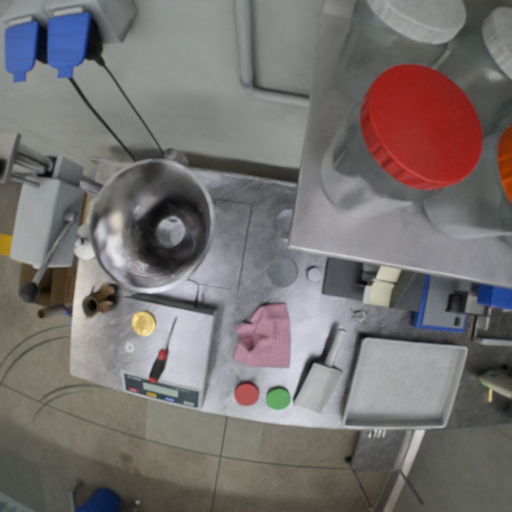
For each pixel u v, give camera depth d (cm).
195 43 35.1
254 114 55.5
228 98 50.4
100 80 46.1
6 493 168.5
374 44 26.1
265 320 81.5
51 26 21.7
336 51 26.0
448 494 112.6
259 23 29.9
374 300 74.5
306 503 169.9
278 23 29.5
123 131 72.5
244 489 170.4
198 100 52.4
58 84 47.1
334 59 26.0
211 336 79.4
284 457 171.3
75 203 52.6
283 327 84.3
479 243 25.4
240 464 171.1
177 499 170.0
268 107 51.7
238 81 44.2
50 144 88.2
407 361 84.0
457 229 25.4
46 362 173.2
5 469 169.6
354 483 170.4
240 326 83.6
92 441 171.4
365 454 159.1
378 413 83.5
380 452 159.1
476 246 25.4
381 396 83.7
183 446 171.5
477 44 23.2
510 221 25.5
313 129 25.7
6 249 128.6
